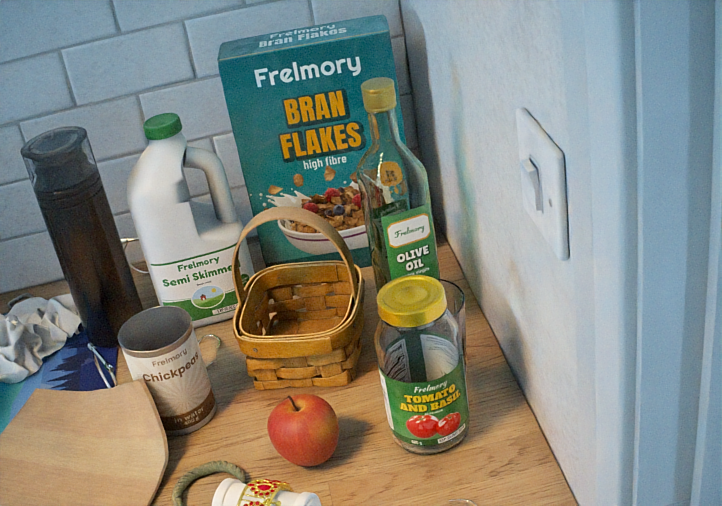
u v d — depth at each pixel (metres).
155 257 1.058
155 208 1.025
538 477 0.837
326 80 1.041
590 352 0.613
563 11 0.516
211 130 1.186
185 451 0.937
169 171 1.023
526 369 0.905
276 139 1.073
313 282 1.072
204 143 1.193
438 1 0.927
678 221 0.525
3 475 0.931
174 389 0.928
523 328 0.880
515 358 0.945
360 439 0.916
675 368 0.581
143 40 1.113
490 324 1.039
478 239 1.001
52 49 1.100
